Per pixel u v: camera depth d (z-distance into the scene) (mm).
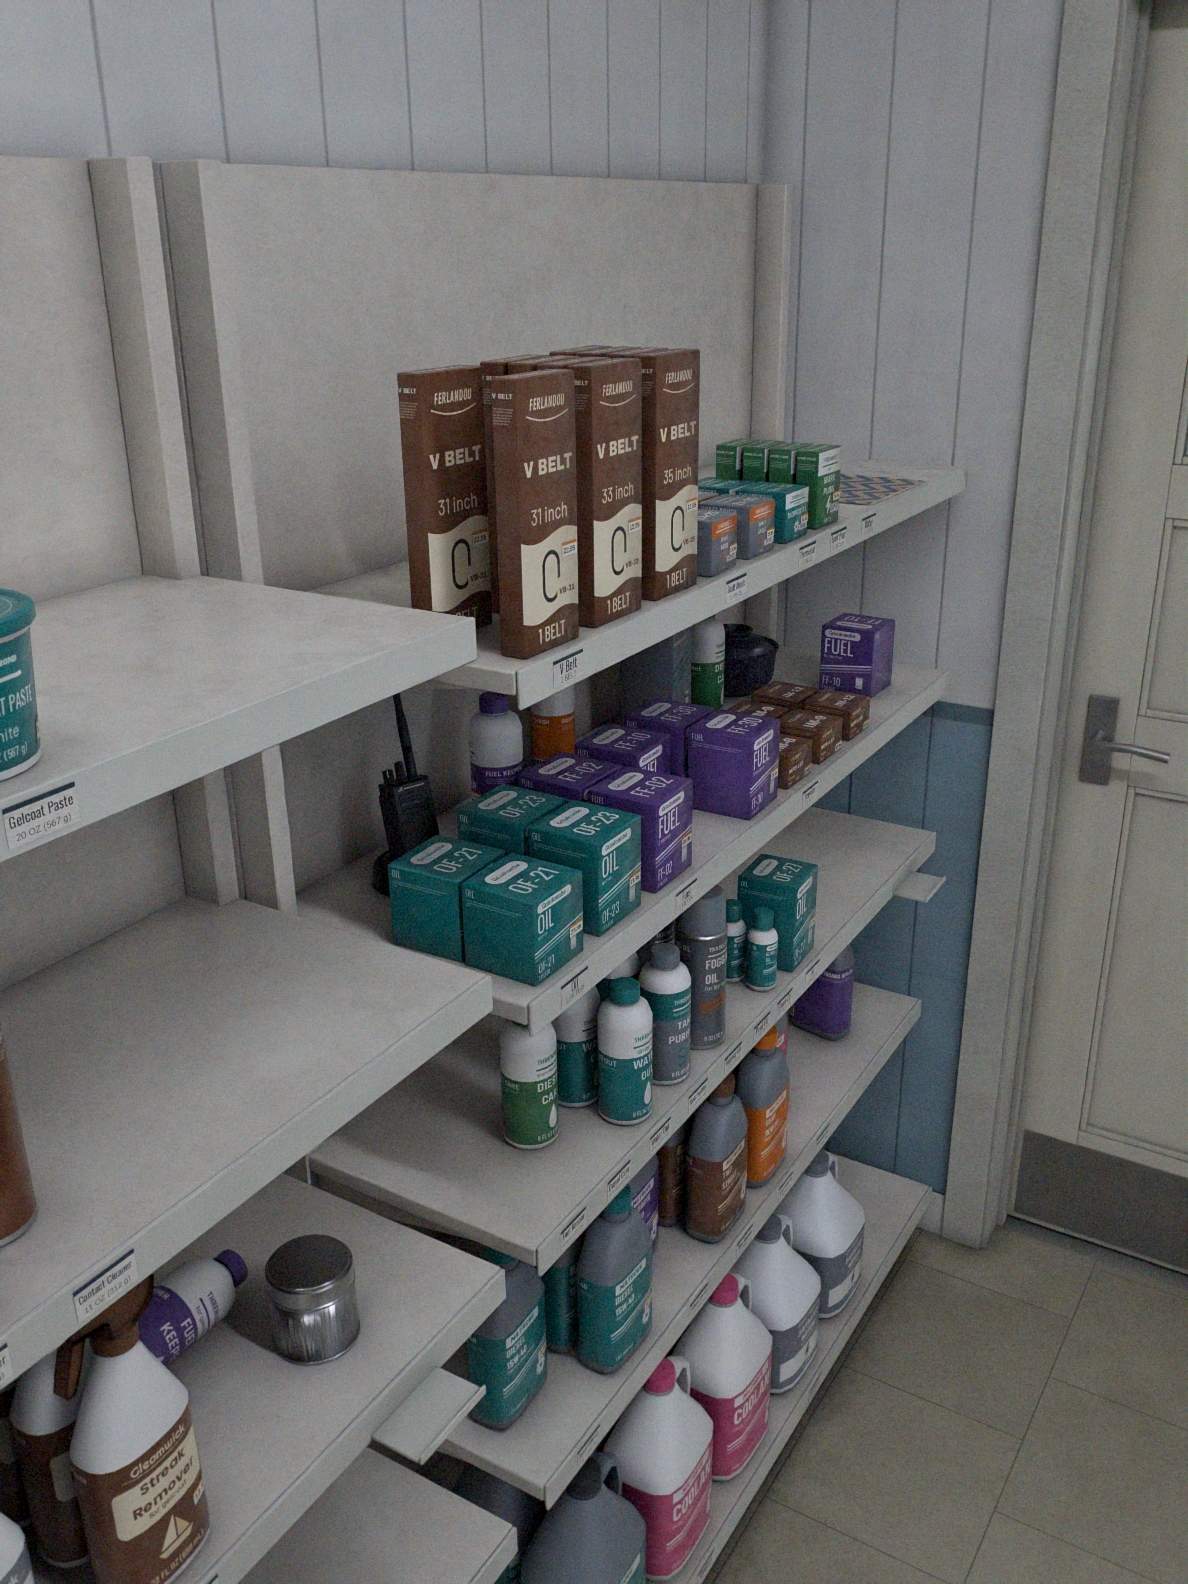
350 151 1405
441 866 1359
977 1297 2496
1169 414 2081
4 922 1194
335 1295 1211
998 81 1957
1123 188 1988
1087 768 2317
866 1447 2193
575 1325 1678
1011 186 1993
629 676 1899
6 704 771
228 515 1276
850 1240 2223
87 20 1127
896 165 2066
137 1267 909
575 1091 1600
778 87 2118
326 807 1527
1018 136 1967
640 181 1830
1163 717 2234
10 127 1088
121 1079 1074
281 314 1335
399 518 1541
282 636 1053
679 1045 1633
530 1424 1590
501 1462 1541
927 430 2170
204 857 1336
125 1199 941
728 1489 1957
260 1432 1158
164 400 1176
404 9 1432
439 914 1353
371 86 1413
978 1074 2486
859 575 2308
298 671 969
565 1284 1644
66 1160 981
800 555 1618
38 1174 967
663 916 1487
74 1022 1153
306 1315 1205
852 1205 2258
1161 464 2109
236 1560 1058
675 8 1867
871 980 2553
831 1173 2302
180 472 1205
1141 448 2117
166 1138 1004
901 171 2065
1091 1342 2392
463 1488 1701
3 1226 894
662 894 1494
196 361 1235
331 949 1264
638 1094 1564
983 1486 2122
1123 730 2270
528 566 1172
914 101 2023
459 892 1333
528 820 1421
